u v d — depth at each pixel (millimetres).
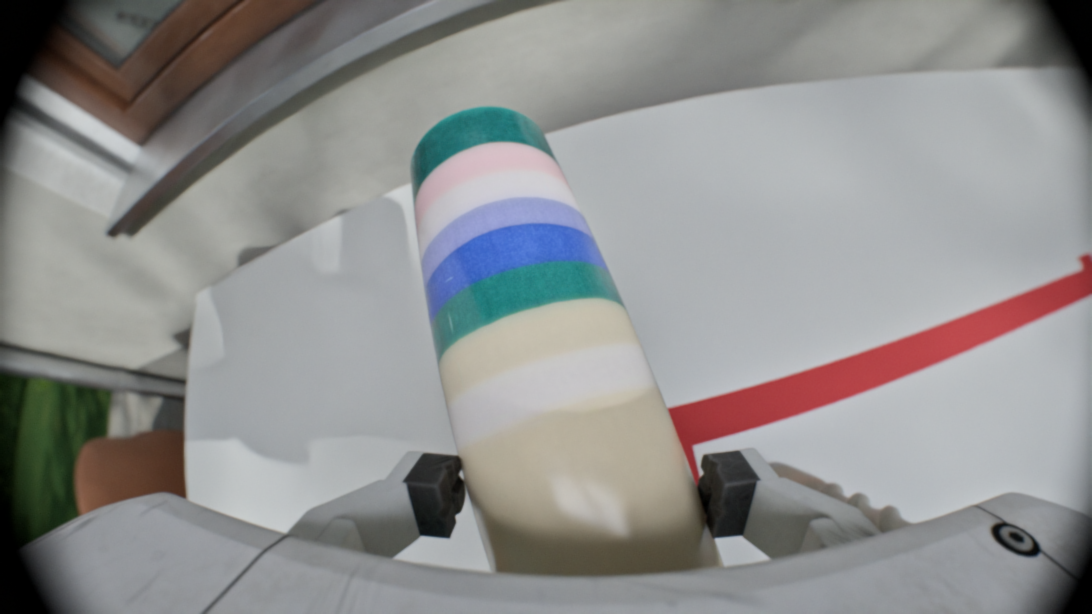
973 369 217
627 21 366
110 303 595
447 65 388
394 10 289
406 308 347
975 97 279
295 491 318
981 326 223
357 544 60
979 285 232
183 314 759
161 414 1376
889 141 291
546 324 91
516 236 102
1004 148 254
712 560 76
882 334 249
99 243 423
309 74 309
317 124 412
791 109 325
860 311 258
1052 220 220
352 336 353
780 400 256
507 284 96
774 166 311
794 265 282
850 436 235
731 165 320
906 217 268
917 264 254
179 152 342
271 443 341
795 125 319
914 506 203
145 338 815
